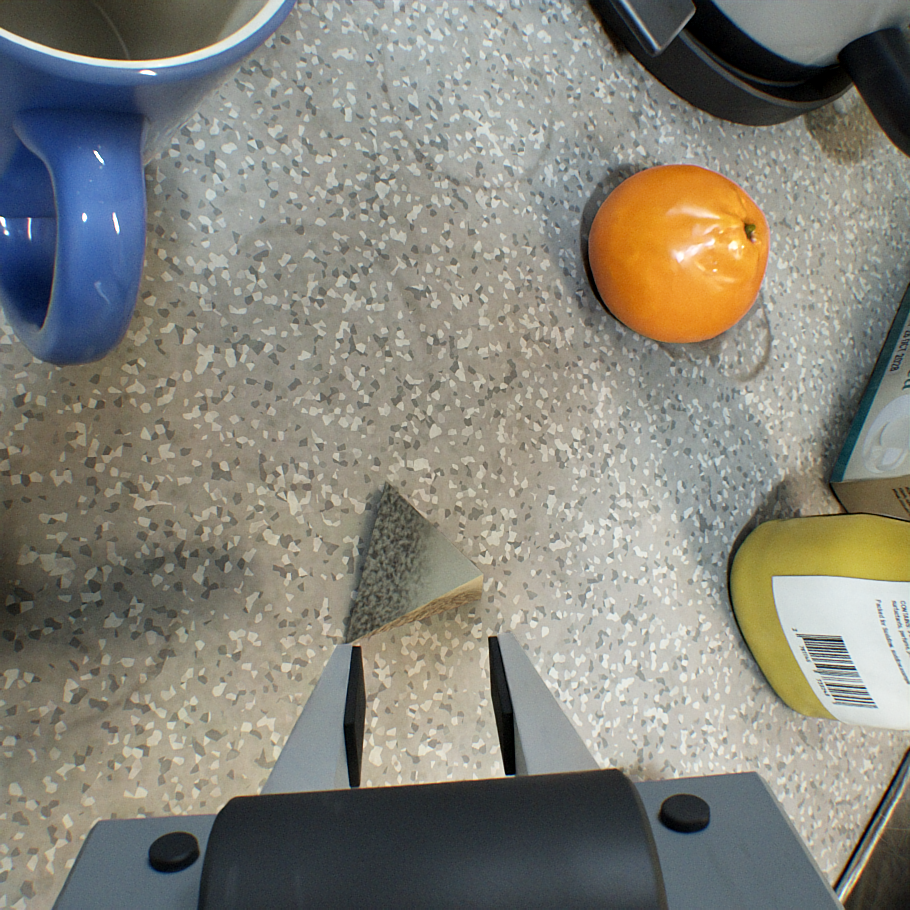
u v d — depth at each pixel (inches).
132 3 8.82
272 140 10.40
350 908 3.57
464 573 9.71
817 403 15.32
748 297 11.95
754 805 4.78
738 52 13.65
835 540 12.39
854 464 14.99
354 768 7.01
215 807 9.28
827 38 13.21
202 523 9.52
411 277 11.22
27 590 8.54
